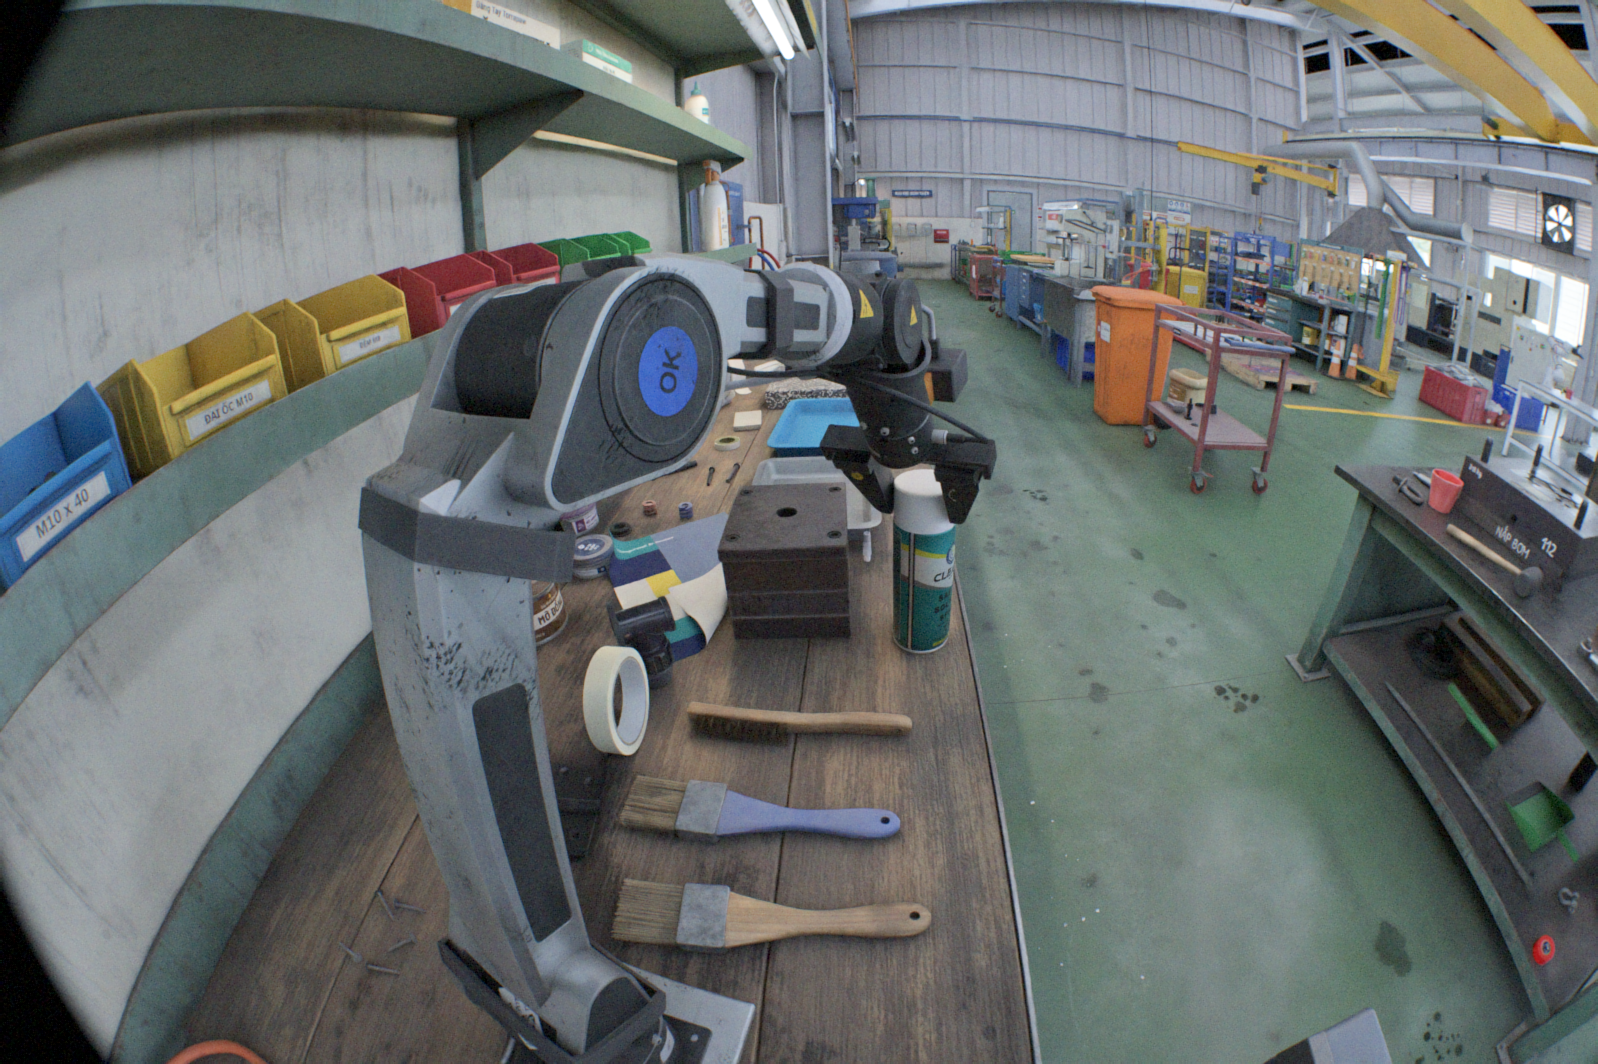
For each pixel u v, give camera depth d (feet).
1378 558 4.785
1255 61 31.602
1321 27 25.110
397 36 0.888
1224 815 3.893
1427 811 3.184
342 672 1.494
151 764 0.593
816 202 12.460
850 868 1.293
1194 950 2.883
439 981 0.834
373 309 1.203
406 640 0.416
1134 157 36.960
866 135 37.416
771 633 2.110
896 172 38.652
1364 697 4.177
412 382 1.197
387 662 0.450
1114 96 34.848
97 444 0.381
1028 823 4.165
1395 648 4.562
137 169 0.454
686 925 1.083
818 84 11.165
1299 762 4.188
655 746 1.650
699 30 3.889
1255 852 3.490
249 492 0.689
